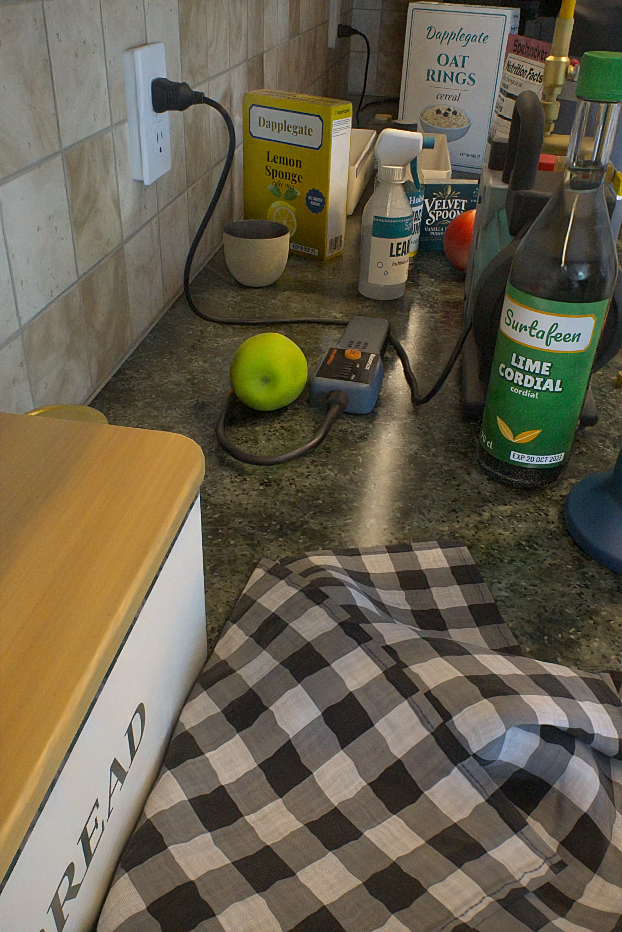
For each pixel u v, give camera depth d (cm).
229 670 42.0
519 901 31.9
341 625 42.0
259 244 91.2
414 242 100.2
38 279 59.1
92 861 29.9
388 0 210.1
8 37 51.3
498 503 60.0
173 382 74.4
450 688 38.1
